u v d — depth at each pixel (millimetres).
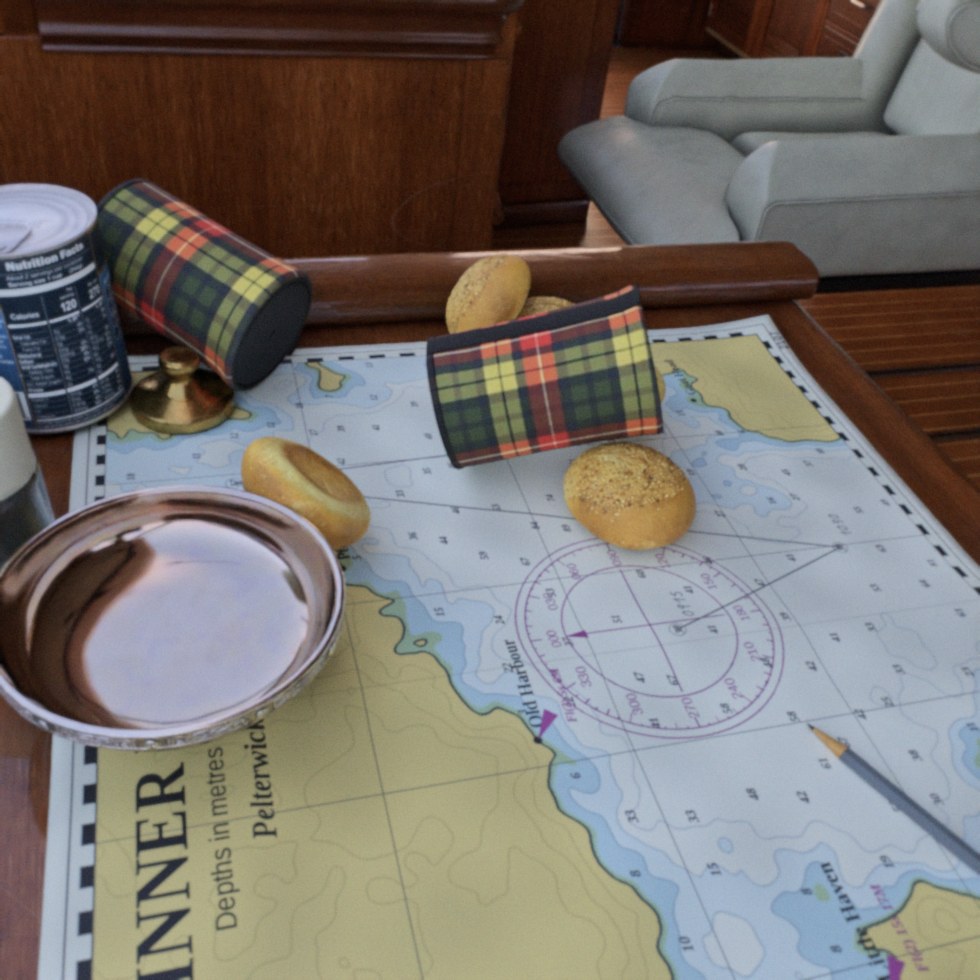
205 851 409
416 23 1339
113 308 593
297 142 1402
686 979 389
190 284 601
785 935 407
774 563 580
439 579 541
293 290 624
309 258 743
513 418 554
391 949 386
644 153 1865
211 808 424
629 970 390
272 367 664
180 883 398
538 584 546
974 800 468
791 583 568
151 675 444
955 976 401
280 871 406
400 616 518
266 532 493
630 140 1914
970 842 450
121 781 429
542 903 407
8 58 1239
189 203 1414
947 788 471
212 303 598
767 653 523
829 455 668
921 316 2786
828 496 633
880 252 1740
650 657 511
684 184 1763
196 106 1335
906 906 423
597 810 442
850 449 675
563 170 2899
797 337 785
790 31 3892
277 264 616
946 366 2581
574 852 426
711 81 1951
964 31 1461
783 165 1626
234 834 416
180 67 1300
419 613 521
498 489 604
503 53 1405
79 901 388
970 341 2705
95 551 479
